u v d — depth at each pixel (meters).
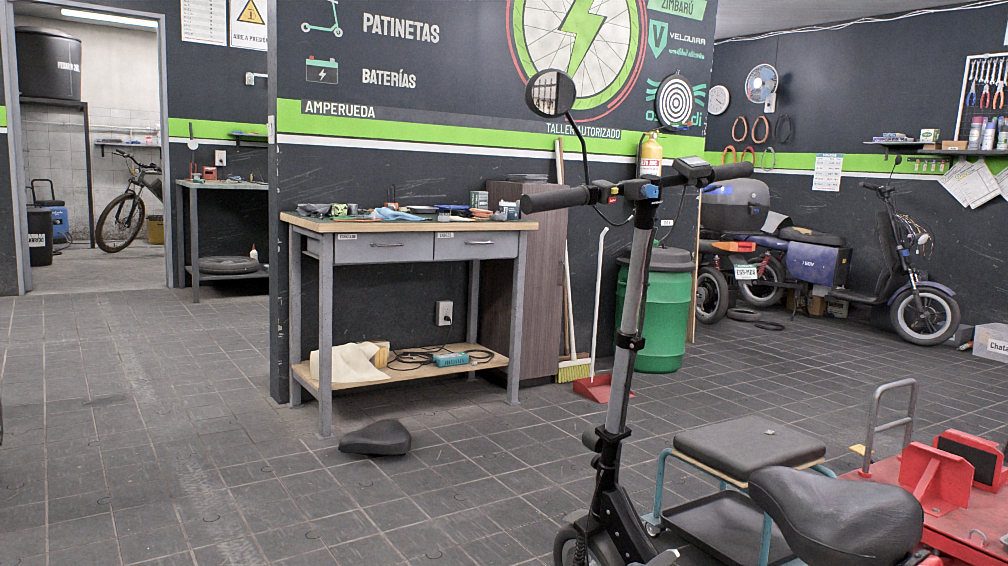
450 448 2.707
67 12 6.844
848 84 5.660
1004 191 4.748
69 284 5.463
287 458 2.546
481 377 3.623
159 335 4.118
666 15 3.957
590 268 3.961
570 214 3.815
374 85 3.081
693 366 4.030
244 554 1.927
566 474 2.530
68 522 2.044
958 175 4.969
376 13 3.031
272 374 3.146
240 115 5.593
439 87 3.256
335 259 2.638
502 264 3.392
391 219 2.809
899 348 4.725
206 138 5.482
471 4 3.275
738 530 2.035
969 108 4.933
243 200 5.715
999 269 4.829
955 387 3.873
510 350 3.205
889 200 5.433
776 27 6.059
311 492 2.299
